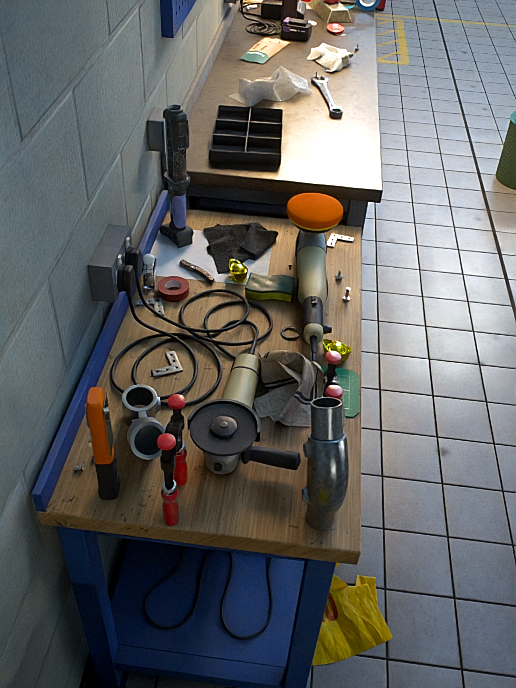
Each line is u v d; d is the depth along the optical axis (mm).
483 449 2341
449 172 3810
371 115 2172
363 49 2616
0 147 894
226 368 1407
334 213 1612
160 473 1204
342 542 1119
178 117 1498
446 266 3135
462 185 3707
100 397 1014
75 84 1144
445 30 5632
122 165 1476
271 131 2035
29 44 946
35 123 996
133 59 1469
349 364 1433
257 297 1572
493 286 3039
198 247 1724
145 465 1216
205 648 1636
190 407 1323
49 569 1290
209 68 2354
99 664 1601
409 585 1955
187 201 1969
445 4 6174
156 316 1518
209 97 2216
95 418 1018
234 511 1154
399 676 1766
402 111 4395
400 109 4413
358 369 1423
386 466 2268
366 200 1846
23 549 1142
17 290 999
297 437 1280
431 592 1942
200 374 1391
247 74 2376
